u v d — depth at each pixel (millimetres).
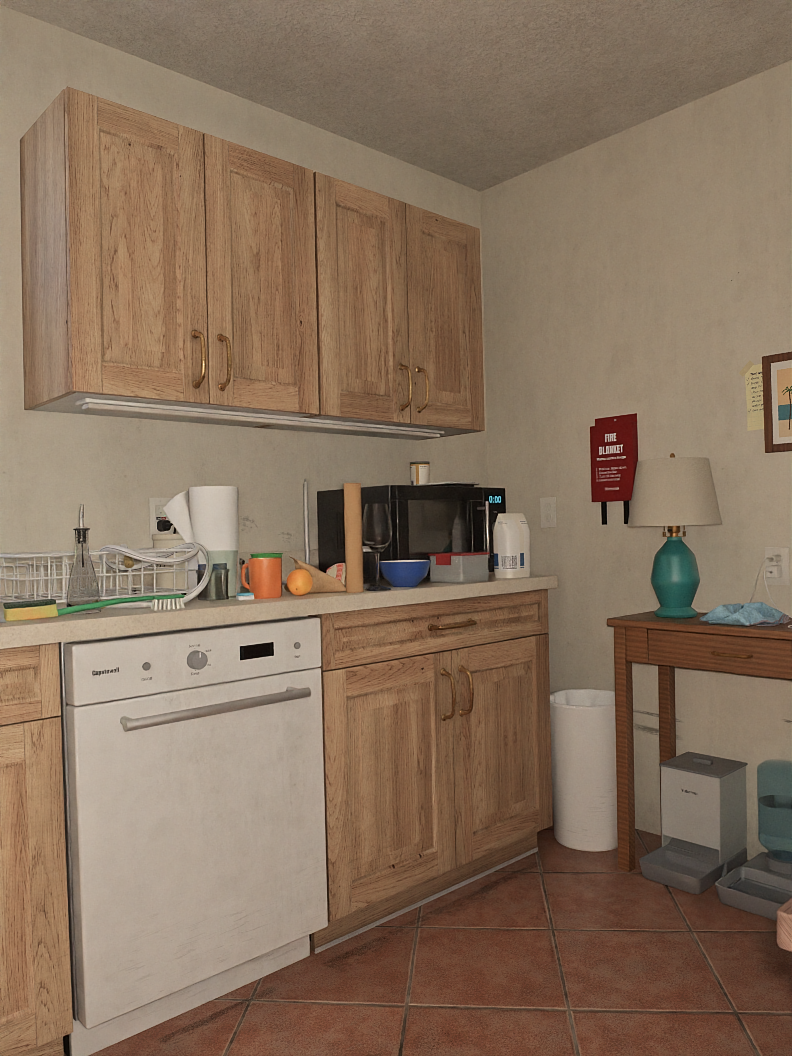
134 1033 1687
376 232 2429
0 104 2011
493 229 3208
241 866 1775
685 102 2581
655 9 2102
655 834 2734
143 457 2266
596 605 2894
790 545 2386
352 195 2365
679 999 1769
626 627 2431
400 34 2193
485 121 2684
